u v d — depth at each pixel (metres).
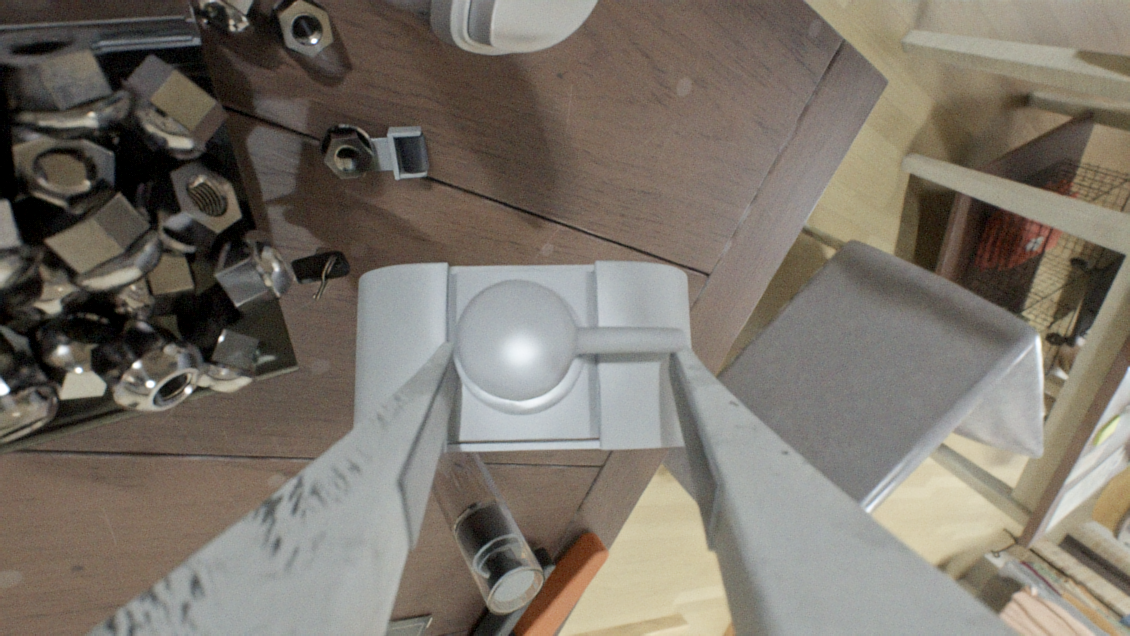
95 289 0.148
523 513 0.505
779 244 0.497
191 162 0.169
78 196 0.155
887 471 1.144
